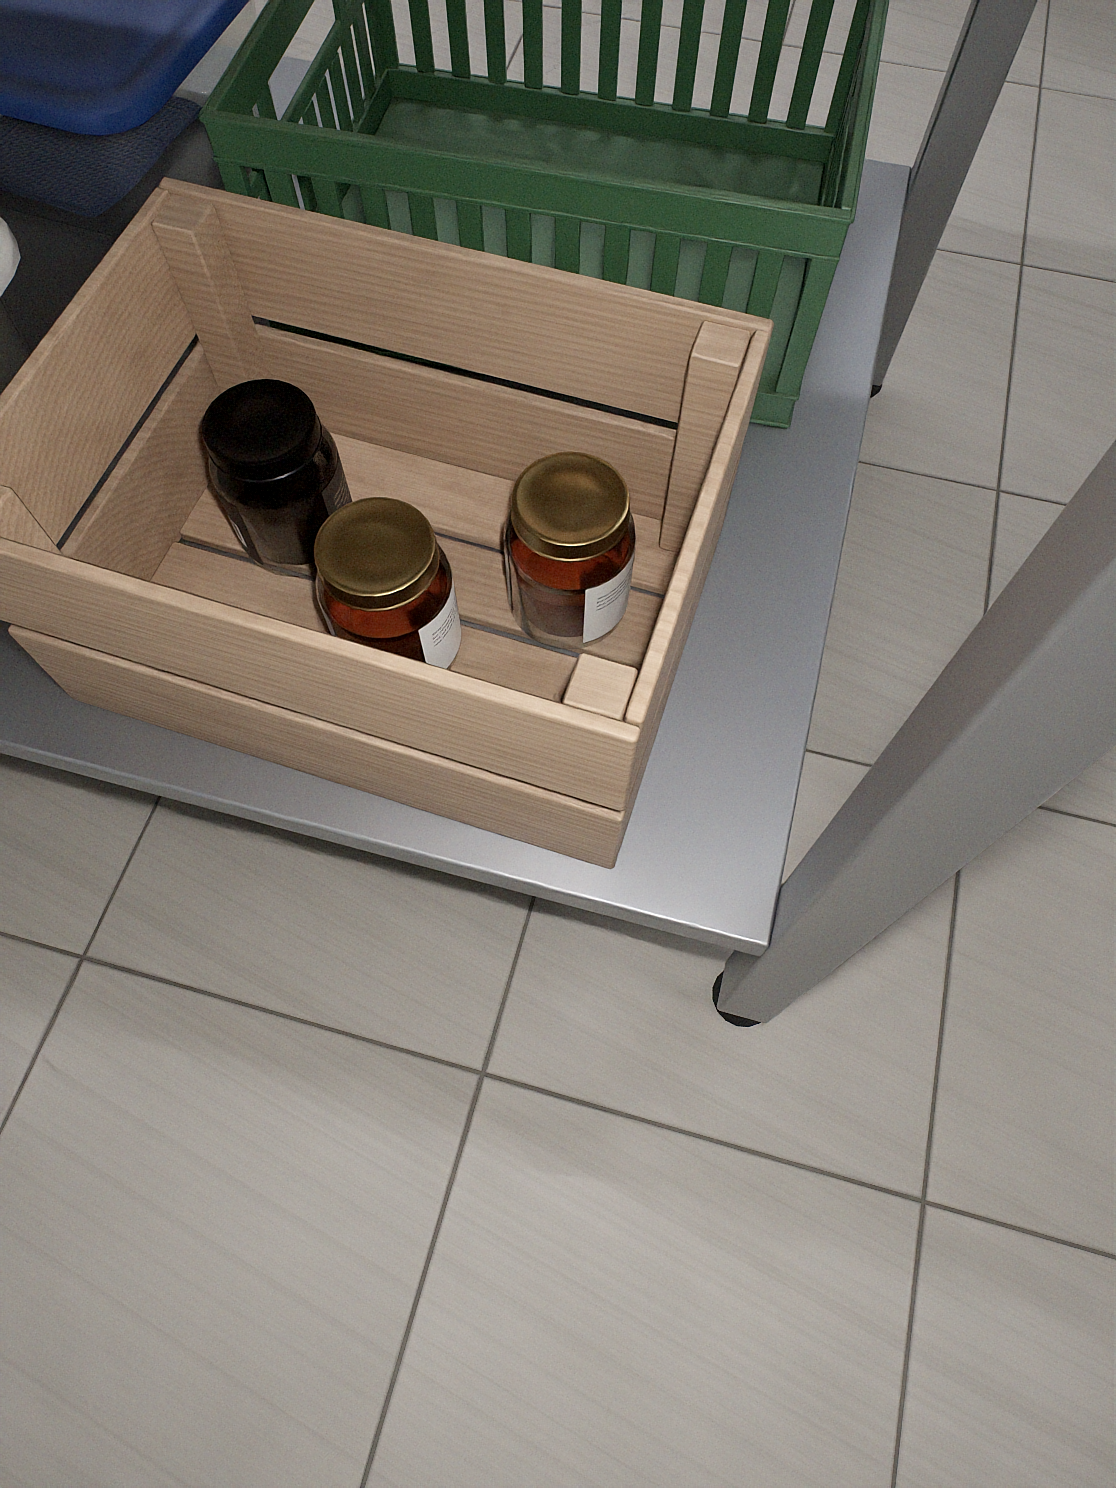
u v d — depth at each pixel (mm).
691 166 826
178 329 603
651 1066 745
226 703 534
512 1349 667
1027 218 1145
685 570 448
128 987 768
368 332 608
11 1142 721
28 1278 684
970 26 704
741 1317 675
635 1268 688
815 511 685
